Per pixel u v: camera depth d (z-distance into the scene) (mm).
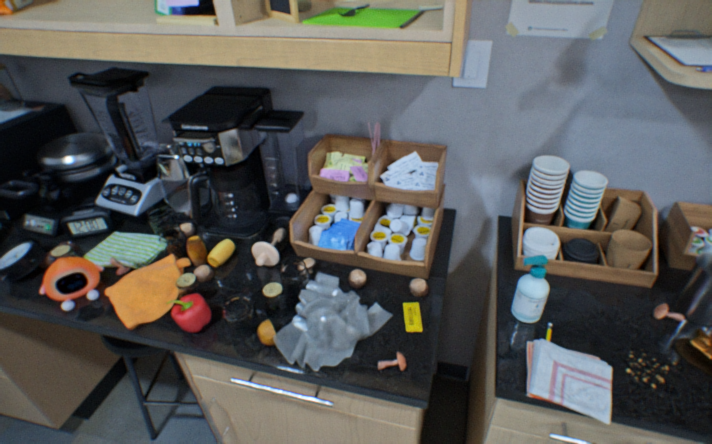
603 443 890
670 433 779
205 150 1058
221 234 1232
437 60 792
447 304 1608
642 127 1064
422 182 1134
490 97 1120
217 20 892
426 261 1031
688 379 842
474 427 1293
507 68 1067
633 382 839
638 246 1076
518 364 881
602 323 961
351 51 824
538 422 907
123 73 1209
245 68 1256
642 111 1043
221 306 1040
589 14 954
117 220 1358
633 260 1030
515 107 1118
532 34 1007
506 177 1242
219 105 1104
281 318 1004
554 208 1137
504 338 936
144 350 1303
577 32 980
